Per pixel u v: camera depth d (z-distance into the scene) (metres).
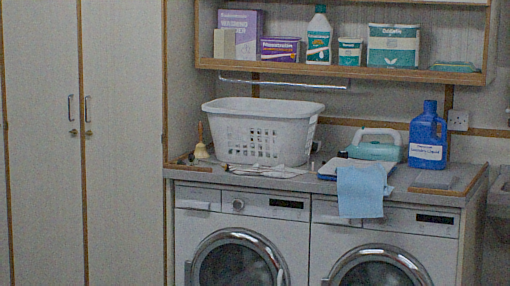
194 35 4.610
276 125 4.356
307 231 4.287
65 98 4.557
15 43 4.578
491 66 4.281
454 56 4.481
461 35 4.450
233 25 4.653
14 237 4.820
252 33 4.626
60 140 4.615
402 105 4.621
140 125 4.463
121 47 4.407
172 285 4.549
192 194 4.423
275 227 4.332
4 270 4.883
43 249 4.781
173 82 4.452
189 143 4.678
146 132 4.461
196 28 4.539
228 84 4.880
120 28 4.388
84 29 4.447
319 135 4.786
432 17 4.474
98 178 4.594
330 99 4.728
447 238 4.092
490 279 4.670
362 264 4.210
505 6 4.373
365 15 4.571
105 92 4.483
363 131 4.572
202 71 4.735
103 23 4.410
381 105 4.654
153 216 4.545
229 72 4.864
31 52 4.561
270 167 4.360
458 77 4.219
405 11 4.507
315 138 4.796
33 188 4.722
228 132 4.442
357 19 4.587
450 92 4.532
